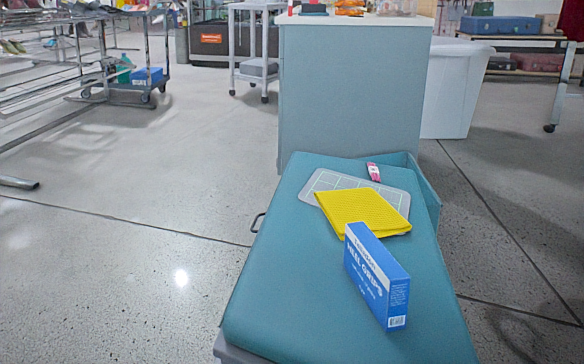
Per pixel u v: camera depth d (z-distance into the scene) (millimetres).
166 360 873
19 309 1025
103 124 2450
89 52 5108
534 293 1068
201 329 946
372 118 1382
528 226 1356
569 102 2810
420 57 1281
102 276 1127
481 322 973
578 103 2785
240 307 525
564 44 4828
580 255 1221
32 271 1157
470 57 1971
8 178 1674
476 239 1280
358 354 460
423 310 522
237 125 2403
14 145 2009
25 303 1043
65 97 2990
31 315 1004
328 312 517
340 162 967
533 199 1526
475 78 2014
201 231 1330
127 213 1446
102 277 1123
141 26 10020
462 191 1579
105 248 1249
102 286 1089
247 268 600
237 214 1430
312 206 769
